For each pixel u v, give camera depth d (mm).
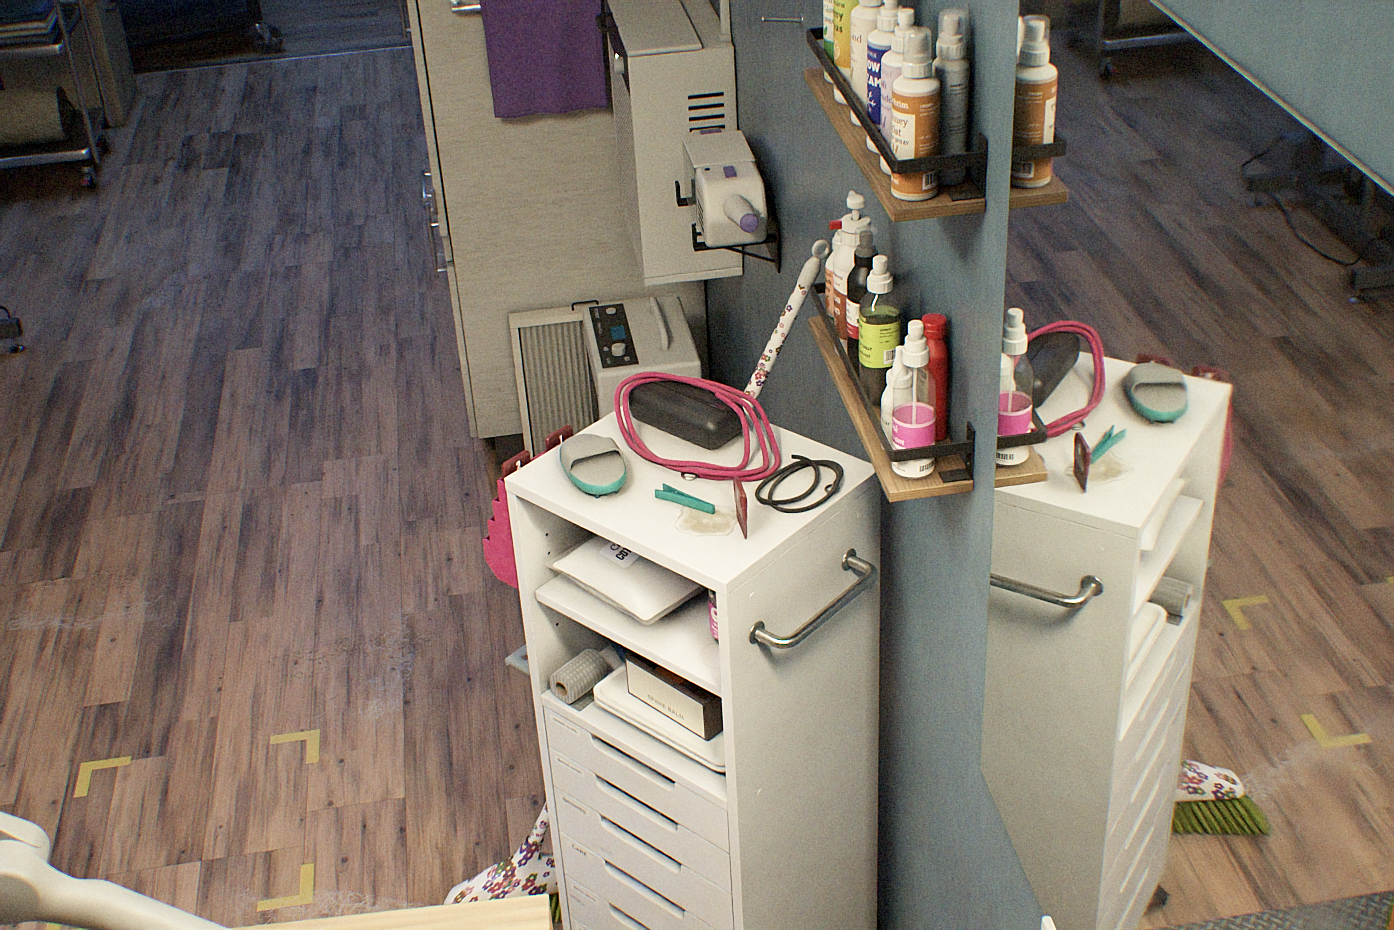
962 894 2271
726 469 2328
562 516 2308
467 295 4069
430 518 4156
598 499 2305
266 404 4665
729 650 2190
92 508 4276
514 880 2968
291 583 3962
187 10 7035
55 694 3670
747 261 3448
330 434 4514
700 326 4209
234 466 4406
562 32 3704
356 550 4060
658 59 3244
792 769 2419
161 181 6026
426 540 4079
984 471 1905
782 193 2952
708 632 2361
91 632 3847
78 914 1565
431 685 3627
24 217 5826
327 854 3228
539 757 3421
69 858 3256
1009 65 1637
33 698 3663
